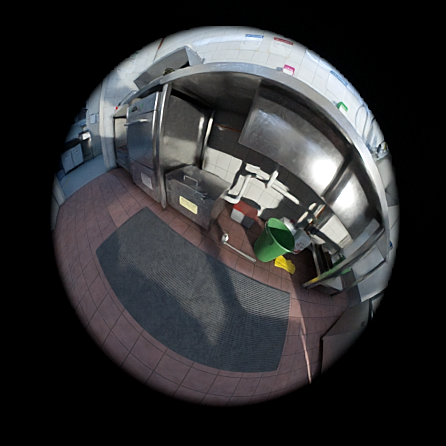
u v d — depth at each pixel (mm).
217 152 881
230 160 883
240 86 205
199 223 708
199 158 942
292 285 585
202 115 577
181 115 423
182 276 452
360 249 176
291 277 641
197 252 587
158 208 711
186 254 550
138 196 705
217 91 290
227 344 248
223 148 836
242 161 844
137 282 313
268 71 77
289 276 645
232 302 430
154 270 406
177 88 227
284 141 268
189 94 314
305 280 641
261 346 242
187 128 550
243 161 840
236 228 855
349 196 200
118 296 200
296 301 480
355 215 203
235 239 767
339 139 129
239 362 167
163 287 369
